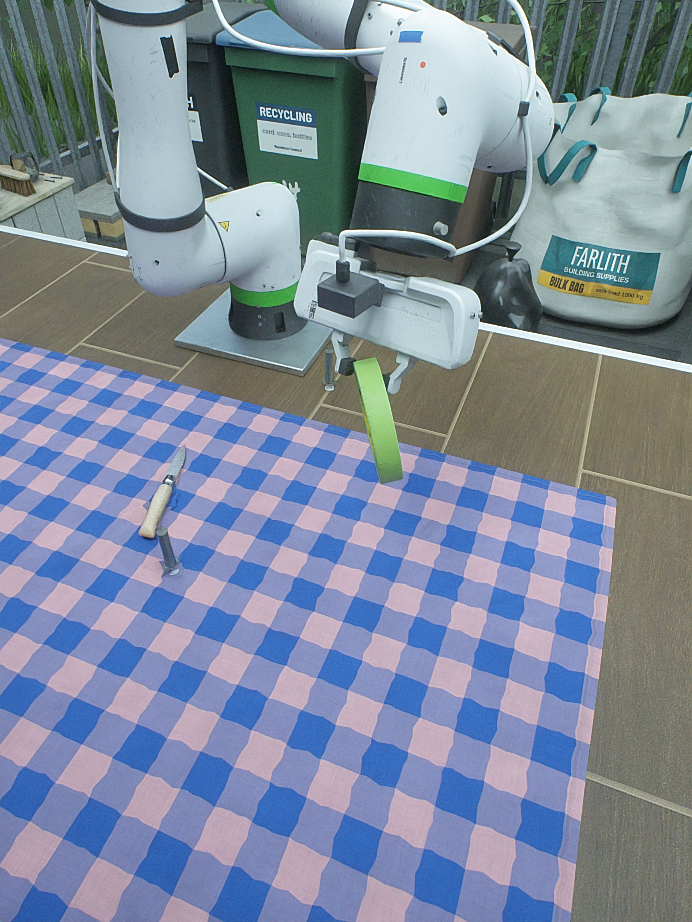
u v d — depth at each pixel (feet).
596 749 2.220
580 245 8.757
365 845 1.999
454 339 1.984
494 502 3.057
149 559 2.800
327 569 2.767
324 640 2.518
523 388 3.715
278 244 3.610
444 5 10.052
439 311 2.011
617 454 3.311
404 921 1.857
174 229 3.125
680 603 2.654
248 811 2.068
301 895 1.902
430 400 3.629
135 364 3.867
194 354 3.947
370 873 1.944
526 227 9.317
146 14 2.454
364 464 3.242
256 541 2.877
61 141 14.928
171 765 2.170
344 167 9.864
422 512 3.009
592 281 8.921
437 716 2.299
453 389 3.704
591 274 8.873
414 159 1.836
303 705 2.325
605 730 2.268
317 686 2.379
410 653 2.479
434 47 1.732
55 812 2.062
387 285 2.039
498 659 2.462
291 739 2.236
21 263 4.802
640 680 2.406
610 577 2.748
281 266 3.709
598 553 2.838
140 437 3.382
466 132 1.839
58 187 7.612
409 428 3.451
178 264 3.285
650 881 1.935
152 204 3.024
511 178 11.289
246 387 3.707
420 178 1.854
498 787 2.125
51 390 3.672
